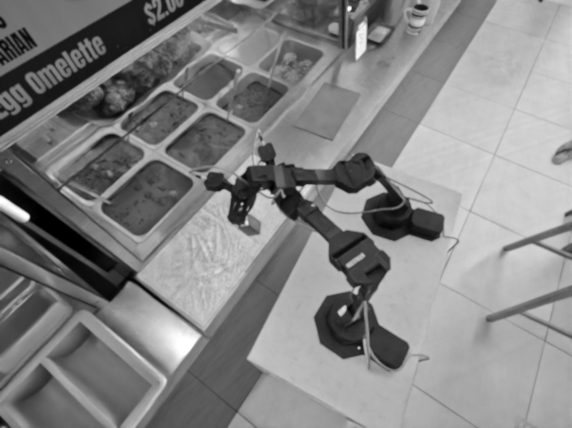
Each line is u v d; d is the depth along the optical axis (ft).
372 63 4.957
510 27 10.315
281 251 6.384
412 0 5.896
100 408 2.417
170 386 2.909
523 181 7.207
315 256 3.682
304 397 5.096
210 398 5.097
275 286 6.021
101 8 1.750
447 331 5.583
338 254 2.222
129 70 2.622
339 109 4.423
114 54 1.939
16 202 4.045
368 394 2.974
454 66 9.322
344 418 4.947
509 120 8.193
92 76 1.887
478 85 8.890
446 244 3.745
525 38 9.999
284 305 3.400
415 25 5.196
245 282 3.315
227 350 5.458
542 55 9.552
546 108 8.397
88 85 1.879
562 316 5.695
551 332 5.560
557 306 5.786
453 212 3.965
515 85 8.873
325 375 3.058
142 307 3.072
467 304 5.818
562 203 6.899
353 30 4.974
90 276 4.056
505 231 6.570
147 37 2.068
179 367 2.861
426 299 3.419
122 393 2.680
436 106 8.472
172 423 4.932
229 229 3.490
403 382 3.022
